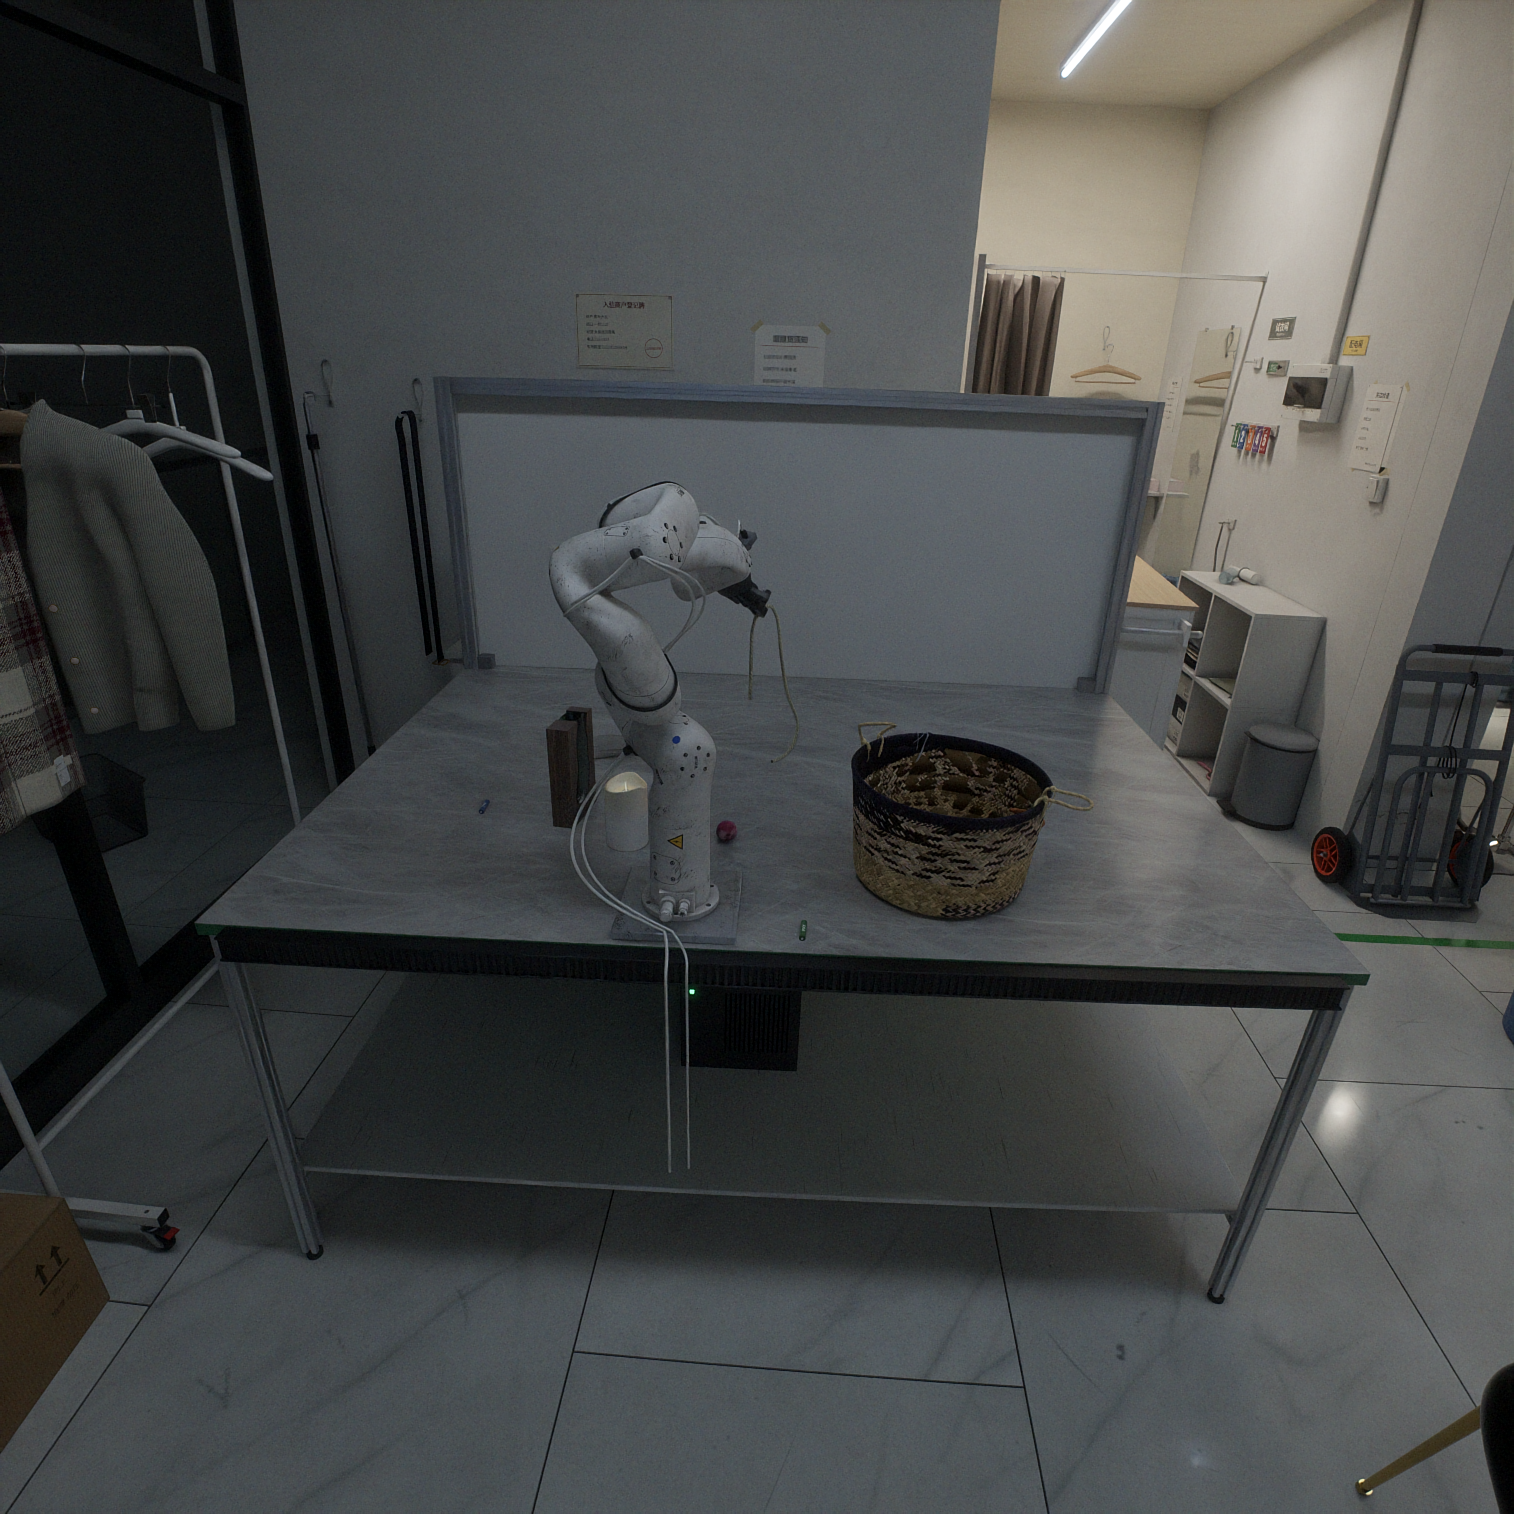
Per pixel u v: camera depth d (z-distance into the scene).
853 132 2.361
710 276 2.529
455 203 2.489
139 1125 1.942
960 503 2.272
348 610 3.017
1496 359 2.478
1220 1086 2.164
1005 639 2.417
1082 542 2.302
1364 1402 1.475
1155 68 3.999
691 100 2.353
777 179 2.418
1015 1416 1.453
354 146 2.443
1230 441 4.214
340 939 1.314
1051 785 1.419
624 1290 1.641
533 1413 1.435
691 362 2.628
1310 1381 1.509
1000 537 2.304
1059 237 4.854
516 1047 1.908
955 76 2.294
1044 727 2.186
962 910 1.392
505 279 2.564
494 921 1.365
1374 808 2.889
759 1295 1.640
